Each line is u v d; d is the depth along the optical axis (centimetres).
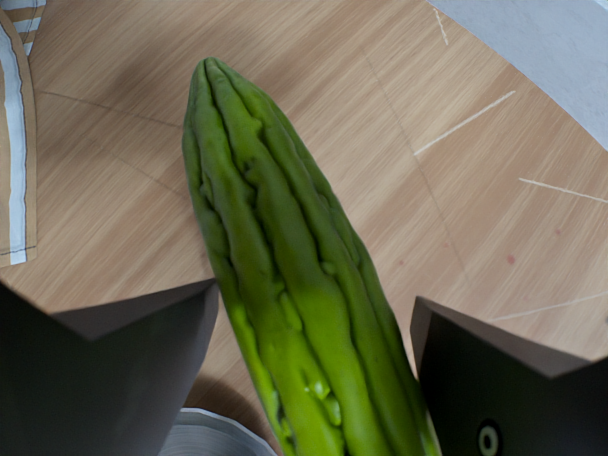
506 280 18.6
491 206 19.4
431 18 21.8
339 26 21.9
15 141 21.0
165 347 7.5
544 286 18.5
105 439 5.6
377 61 21.3
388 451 7.8
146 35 22.3
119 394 6.0
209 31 22.1
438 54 21.3
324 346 8.1
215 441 17.2
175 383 8.1
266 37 21.9
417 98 20.7
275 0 22.4
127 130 21.0
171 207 20.0
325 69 21.3
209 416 16.3
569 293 18.3
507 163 19.8
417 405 8.5
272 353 8.4
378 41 21.6
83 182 20.5
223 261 9.4
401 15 21.9
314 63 21.4
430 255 19.0
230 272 9.3
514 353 6.2
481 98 20.7
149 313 6.9
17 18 23.1
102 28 22.6
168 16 22.5
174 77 21.6
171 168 20.4
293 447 8.5
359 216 19.6
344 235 9.4
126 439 6.3
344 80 21.1
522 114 20.4
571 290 18.4
